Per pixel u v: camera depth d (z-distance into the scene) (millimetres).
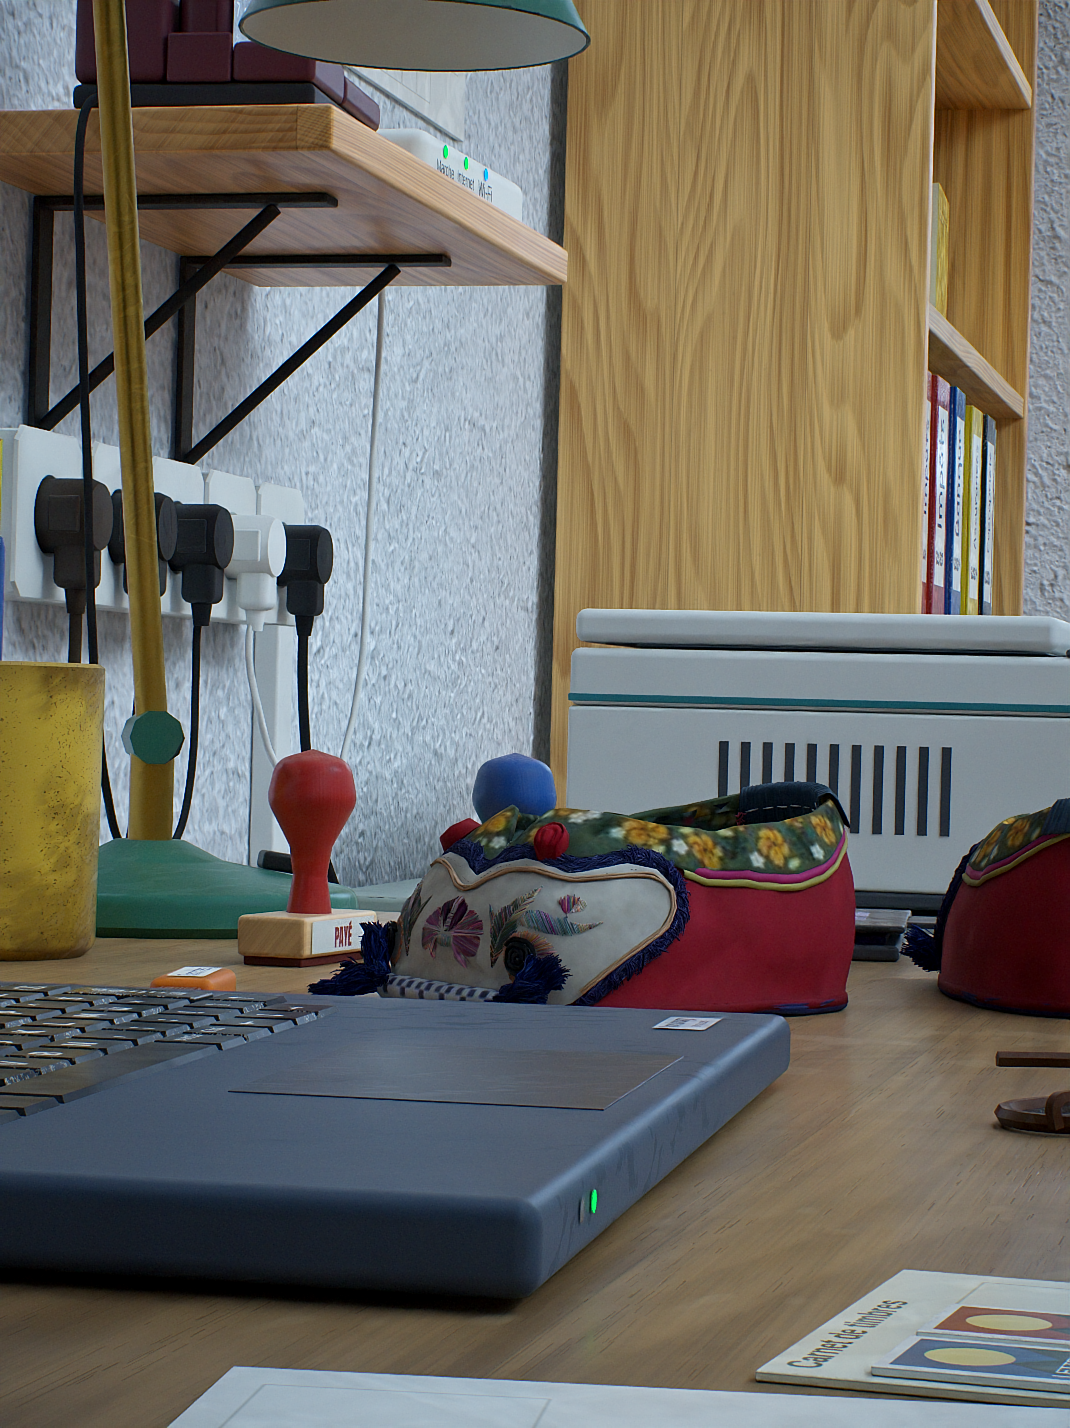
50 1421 405
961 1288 509
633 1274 524
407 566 2415
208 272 1695
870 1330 472
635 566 2771
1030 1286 513
